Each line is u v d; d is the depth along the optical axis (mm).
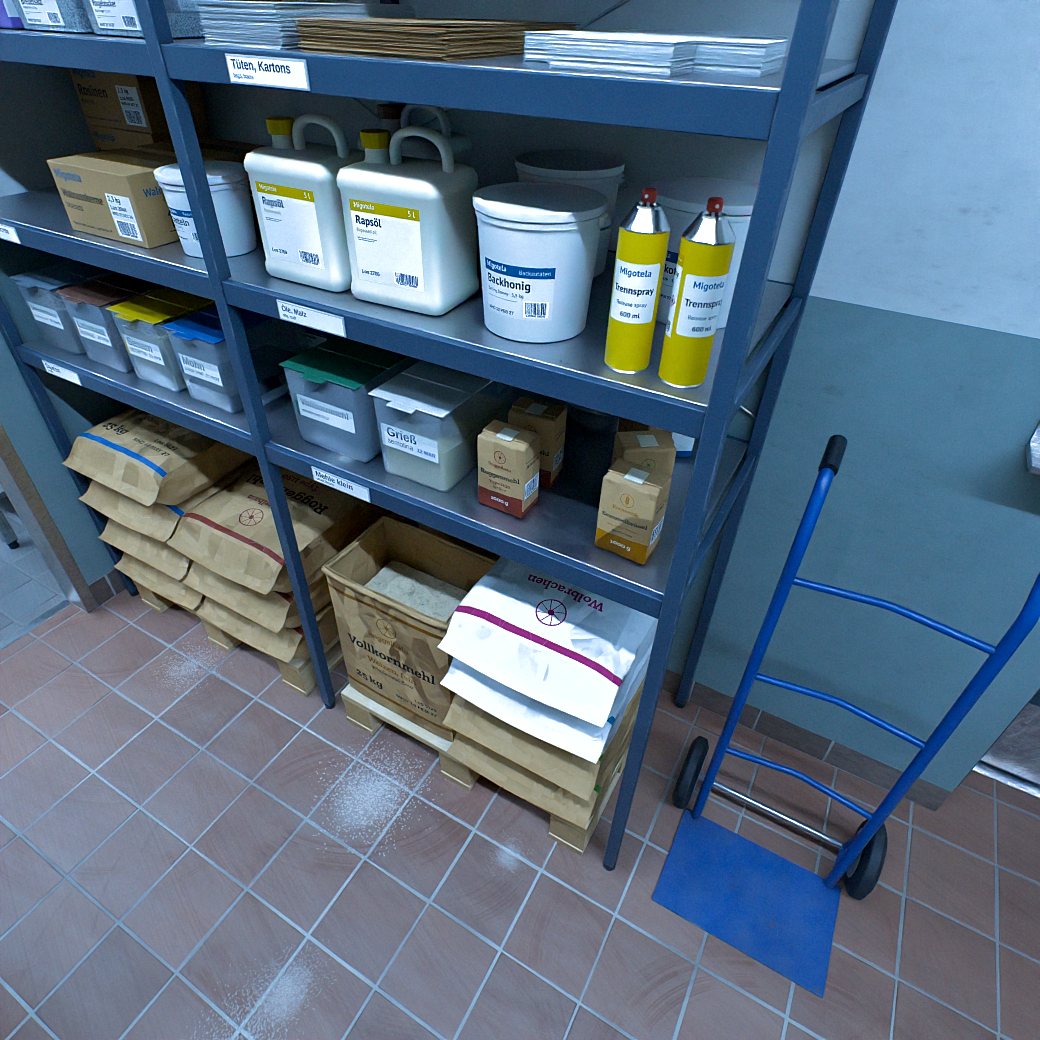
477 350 1000
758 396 1438
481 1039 1402
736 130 676
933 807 1813
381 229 1045
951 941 1569
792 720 1905
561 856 1705
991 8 952
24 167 1734
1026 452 1209
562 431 1278
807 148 1153
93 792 1814
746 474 1424
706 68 767
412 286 1079
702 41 774
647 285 865
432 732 1806
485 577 1523
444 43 823
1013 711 1534
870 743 1804
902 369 1265
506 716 1476
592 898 1627
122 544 2114
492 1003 1452
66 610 2340
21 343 1809
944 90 1024
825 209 1158
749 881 1659
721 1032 1421
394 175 993
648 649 1547
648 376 940
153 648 2215
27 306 1846
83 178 1330
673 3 1138
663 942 1556
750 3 1086
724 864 1691
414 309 1102
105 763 1882
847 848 1623
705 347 878
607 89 717
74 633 2258
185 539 1886
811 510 1141
